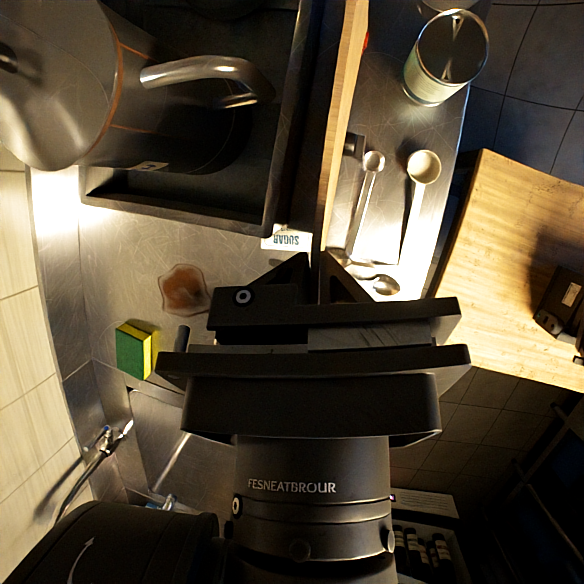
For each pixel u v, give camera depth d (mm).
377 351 88
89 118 135
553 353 411
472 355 438
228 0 260
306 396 87
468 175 391
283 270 136
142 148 194
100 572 63
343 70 108
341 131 213
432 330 99
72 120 134
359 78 357
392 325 95
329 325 97
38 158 148
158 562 65
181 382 105
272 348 102
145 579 62
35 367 457
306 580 59
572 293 332
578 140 976
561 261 367
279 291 106
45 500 523
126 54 137
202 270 483
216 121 255
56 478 538
